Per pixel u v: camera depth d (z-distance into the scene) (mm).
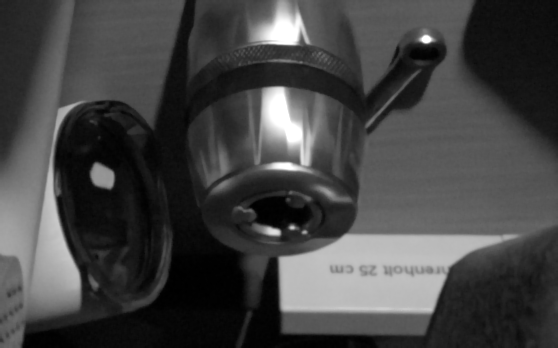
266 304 545
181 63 419
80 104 415
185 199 483
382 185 470
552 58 409
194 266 522
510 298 57
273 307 546
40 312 395
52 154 387
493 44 405
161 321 561
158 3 397
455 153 452
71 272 380
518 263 59
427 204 479
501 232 492
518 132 441
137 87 430
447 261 483
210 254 514
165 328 565
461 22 398
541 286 54
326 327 479
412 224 490
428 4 392
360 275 480
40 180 308
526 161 454
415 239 492
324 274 481
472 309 63
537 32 400
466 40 404
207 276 514
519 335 54
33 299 390
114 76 426
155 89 431
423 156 455
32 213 298
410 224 490
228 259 517
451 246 489
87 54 418
